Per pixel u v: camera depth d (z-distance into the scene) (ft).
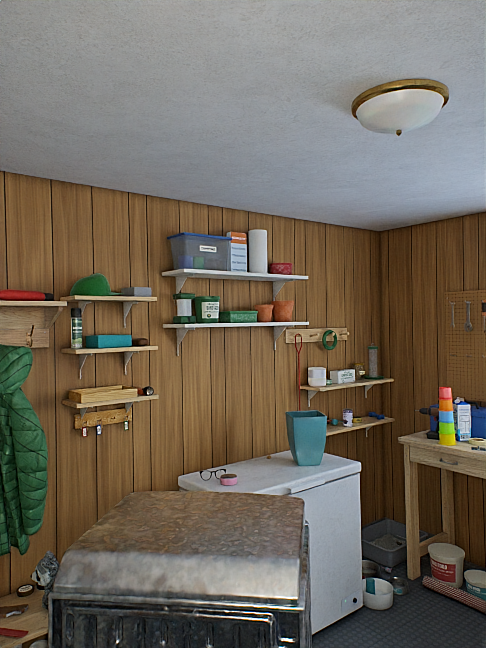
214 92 5.167
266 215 10.921
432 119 5.448
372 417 12.793
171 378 9.444
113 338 8.184
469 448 9.908
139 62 4.571
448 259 11.853
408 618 9.469
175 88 5.070
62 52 4.404
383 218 11.668
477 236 11.320
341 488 9.280
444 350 11.964
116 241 8.793
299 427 9.258
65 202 8.261
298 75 4.849
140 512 6.170
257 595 4.690
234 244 9.936
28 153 6.926
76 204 8.371
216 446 10.065
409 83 4.976
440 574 10.554
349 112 5.722
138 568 4.982
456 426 10.527
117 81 4.917
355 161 7.464
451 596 10.049
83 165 7.452
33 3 3.755
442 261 11.970
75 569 5.050
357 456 12.723
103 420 8.588
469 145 6.914
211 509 6.215
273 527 5.645
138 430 9.024
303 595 4.832
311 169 7.805
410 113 5.198
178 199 9.534
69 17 3.918
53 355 8.122
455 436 10.576
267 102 5.418
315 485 8.686
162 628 4.866
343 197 9.607
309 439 9.300
